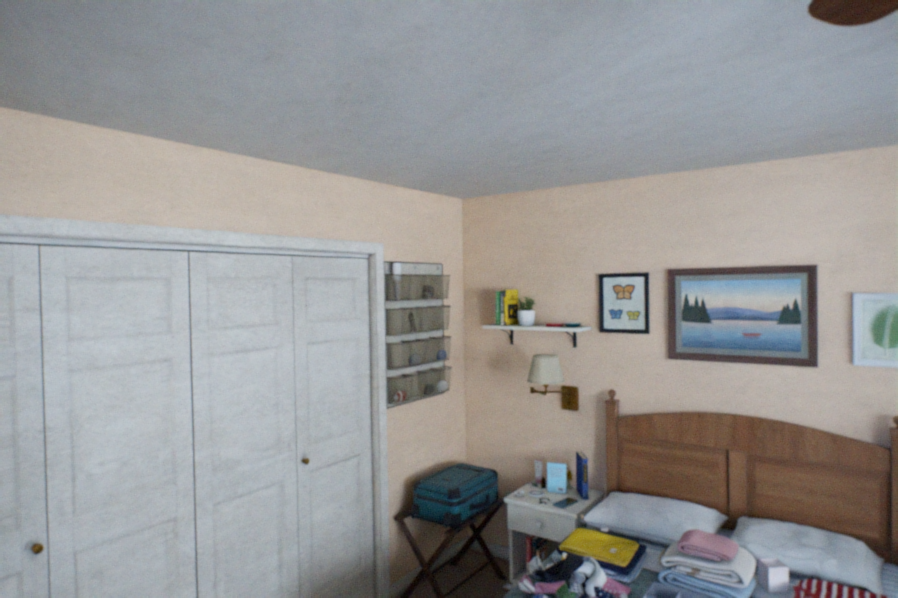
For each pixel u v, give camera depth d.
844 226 2.763
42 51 1.455
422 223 3.677
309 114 2.019
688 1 1.255
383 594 3.354
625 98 1.905
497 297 3.697
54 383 2.044
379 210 3.351
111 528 2.197
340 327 3.161
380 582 3.354
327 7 1.253
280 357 2.840
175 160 2.359
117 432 2.217
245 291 2.678
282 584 2.853
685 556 2.372
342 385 3.173
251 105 1.909
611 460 3.369
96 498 2.158
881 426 2.699
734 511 3.005
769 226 2.946
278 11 1.267
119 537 2.224
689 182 3.164
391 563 3.425
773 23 1.369
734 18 1.340
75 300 2.105
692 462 3.124
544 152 2.661
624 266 3.384
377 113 2.021
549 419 3.689
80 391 2.116
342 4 1.241
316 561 3.023
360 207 3.224
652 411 3.311
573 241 3.564
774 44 1.491
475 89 1.792
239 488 2.647
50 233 1.987
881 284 2.686
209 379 2.531
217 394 2.564
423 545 3.673
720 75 1.708
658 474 3.230
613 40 1.449
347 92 1.799
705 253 3.125
